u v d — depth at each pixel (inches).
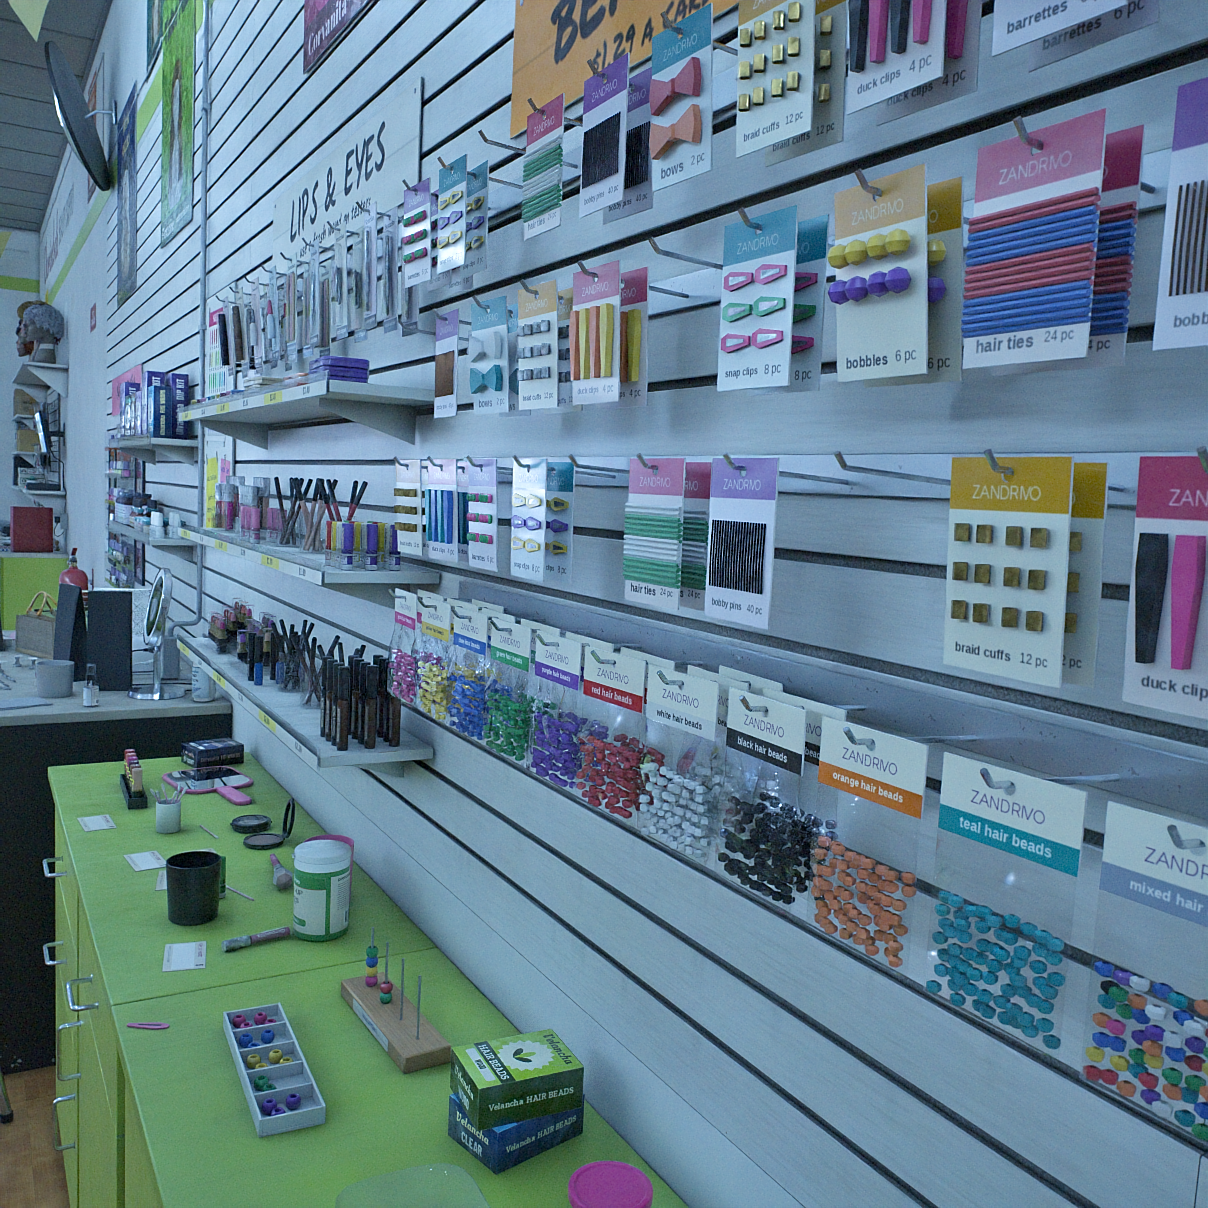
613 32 44.43
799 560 35.92
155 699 110.97
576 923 48.36
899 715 31.01
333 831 80.68
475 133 57.09
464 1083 43.08
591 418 46.77
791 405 35.42
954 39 25.30
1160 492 20.04
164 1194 39.90
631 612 45.06
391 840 69.56
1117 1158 25.57
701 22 32.35
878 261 26.40
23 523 287.33
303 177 85.25
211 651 92.74
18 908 103.25
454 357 48.71
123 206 181.68
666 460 34.13
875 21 25.91
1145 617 20.10
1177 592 19.54
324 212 80.36
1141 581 20.13
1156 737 24.66
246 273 104.56
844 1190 33.61
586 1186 38.11
